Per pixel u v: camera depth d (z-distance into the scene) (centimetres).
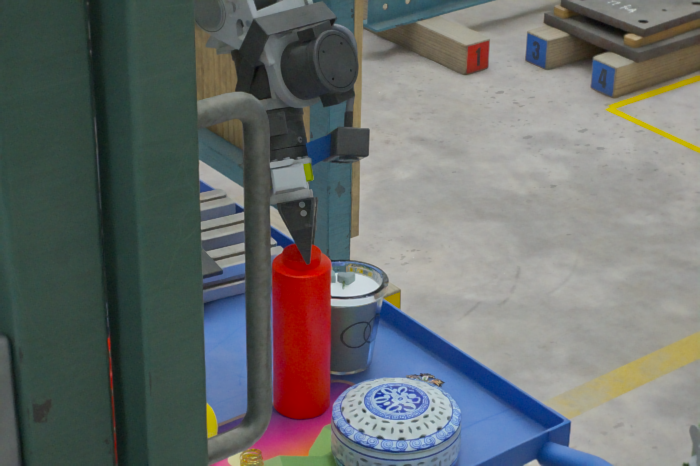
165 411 84.5
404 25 462.5
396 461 147.5
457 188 388.4
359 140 148.9
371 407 150.4
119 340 84.3
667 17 441.8
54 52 74.8
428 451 147.9
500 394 163.2
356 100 265.5
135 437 86.0
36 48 74.1
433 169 397.1
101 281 81.5
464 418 160.5
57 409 82.9
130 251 80.4
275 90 149.4
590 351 326.0
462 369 167.2
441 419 150.0
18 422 82.9
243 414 160.0
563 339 329.8
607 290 347.2
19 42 73.4
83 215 79.3
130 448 86.9
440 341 168.9
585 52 459.0
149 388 83.3
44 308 80.0
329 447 155.4
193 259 81.7
